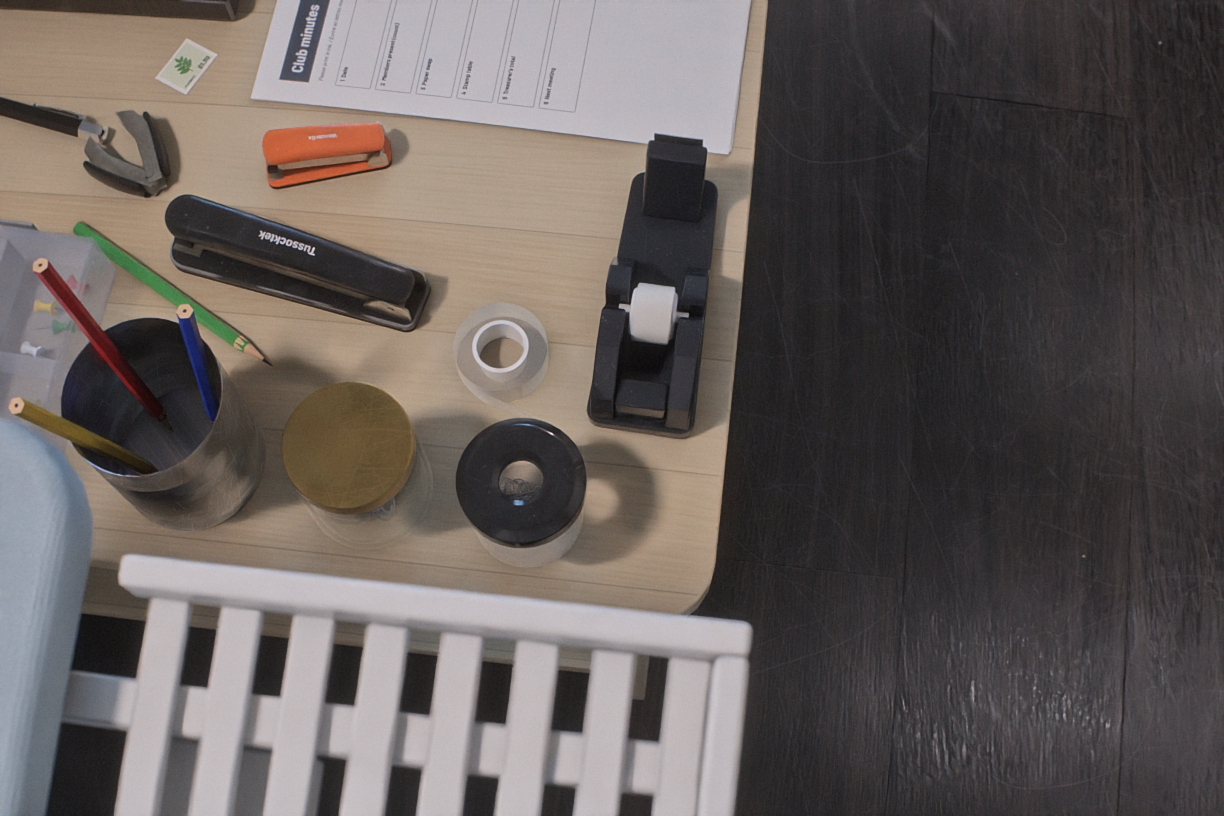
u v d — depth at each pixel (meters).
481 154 0.877
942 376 1.314
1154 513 1.282
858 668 1.257
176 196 0.876
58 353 0.854
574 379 0.843
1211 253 1.337
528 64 0.888
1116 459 1.294
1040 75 1.382
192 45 0.899
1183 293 1.329
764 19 0.895
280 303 0.858
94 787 1.247
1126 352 1.316
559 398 0.841
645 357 0.832
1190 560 1.272
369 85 0.887
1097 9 1.399
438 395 0.843
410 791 1.242
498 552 0.821
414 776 1.245
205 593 0.365
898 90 1.381
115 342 0.765
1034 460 1.295
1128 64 1.384
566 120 0.878
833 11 1.402
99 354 0.764
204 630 1.277
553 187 0.871
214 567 0.366
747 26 0.892
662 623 0.360
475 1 0.899
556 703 1.256
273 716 0.371
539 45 0.891
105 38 0.903
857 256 1.343
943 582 1.272
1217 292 1.328
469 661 0.369
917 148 1.367
